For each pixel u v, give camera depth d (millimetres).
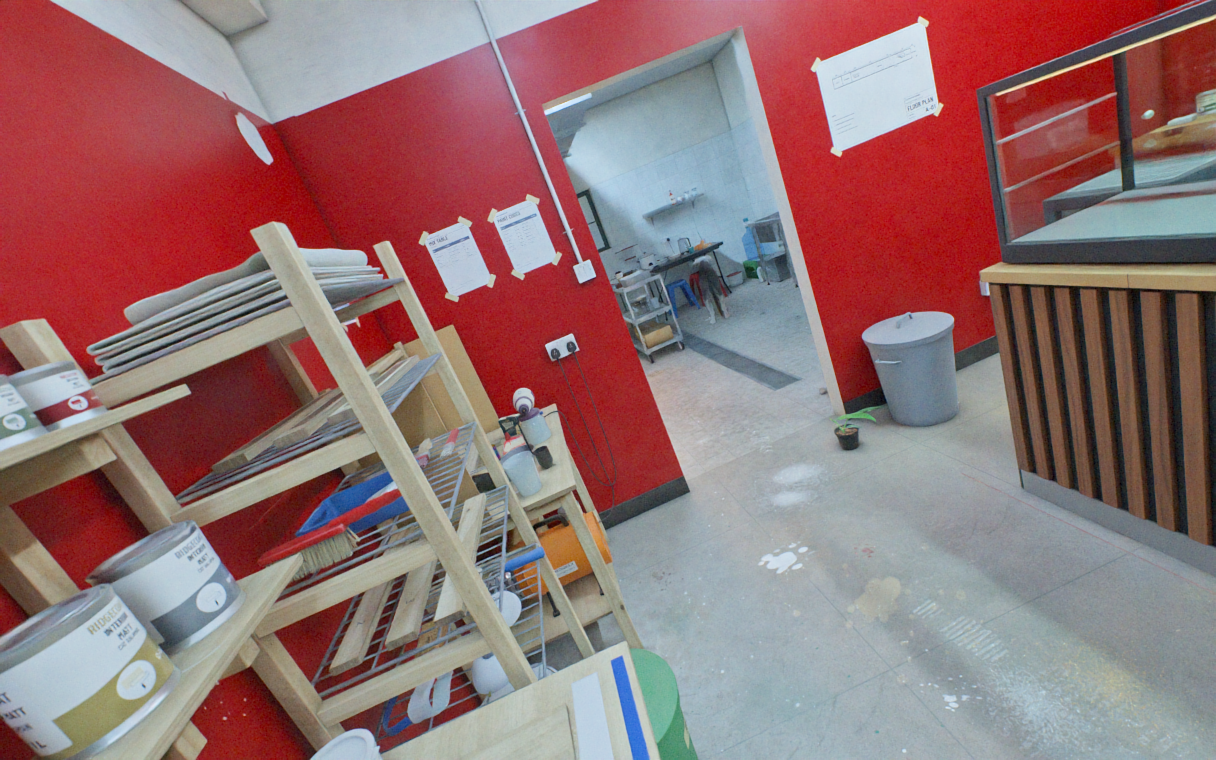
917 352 2333
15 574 579
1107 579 1473
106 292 897
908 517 1986
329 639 1083
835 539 2026
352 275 1055
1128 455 1447
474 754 797
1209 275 1109
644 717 758
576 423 2562
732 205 7351
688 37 2229
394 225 2212
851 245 2581
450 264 2286
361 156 2129
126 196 1049
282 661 861
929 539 1849
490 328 2382
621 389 2559
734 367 4269
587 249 2370
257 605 652
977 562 1687
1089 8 2496
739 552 2168
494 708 881
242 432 1091
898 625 1588
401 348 2263
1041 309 1515
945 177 2579
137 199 1077
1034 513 1780
